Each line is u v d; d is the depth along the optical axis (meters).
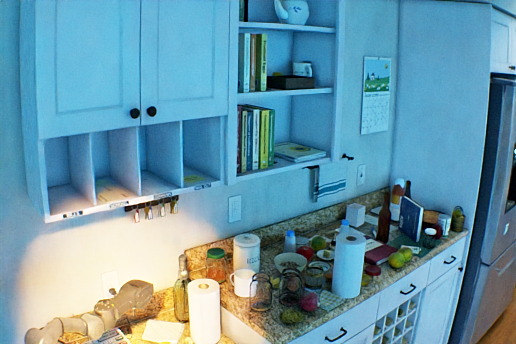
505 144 2.269
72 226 1.625
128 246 1.803
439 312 2.517
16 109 1.397
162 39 1.377
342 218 2.641
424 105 2.635
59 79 1.191
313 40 2.028
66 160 1.552
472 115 2.379
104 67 1.274
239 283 1.804
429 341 2.534
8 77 1.353
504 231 2.486
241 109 1.796
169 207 1.896
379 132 2.750
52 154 1.512
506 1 2.314
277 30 2.000
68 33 1.176
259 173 1.773
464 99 2.405
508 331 2.911
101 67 1.268
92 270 1.713
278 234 2.319
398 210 2.745
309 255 2.093
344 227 2.314
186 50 1.441
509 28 2.463
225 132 1.625
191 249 1.993
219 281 1.900
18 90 1.388
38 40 1.116
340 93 1.955
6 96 1.363
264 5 1.980
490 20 2.174
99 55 1.255
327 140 2.055
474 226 2.497
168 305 1.964
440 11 2.424
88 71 1.244
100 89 1.281
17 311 1.518
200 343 1.737
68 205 1.359
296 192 2.373
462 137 2.454
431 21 2.488
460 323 2.626
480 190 2.439
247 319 1.667
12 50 1.341
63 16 1.154
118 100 1.327
